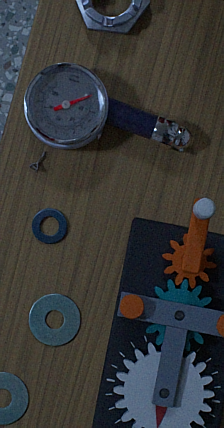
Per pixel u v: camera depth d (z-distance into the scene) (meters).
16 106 0.766
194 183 0.764
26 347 0.759
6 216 0.763
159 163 0.764
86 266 0.762
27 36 1.534
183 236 0.748
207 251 0.740
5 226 0.763
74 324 0.758
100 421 0.747
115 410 0.748
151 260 0.752
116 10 0.769
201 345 0.749
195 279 0.751
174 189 0.764
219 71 0.767
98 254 0.762
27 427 0.757
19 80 0.767
